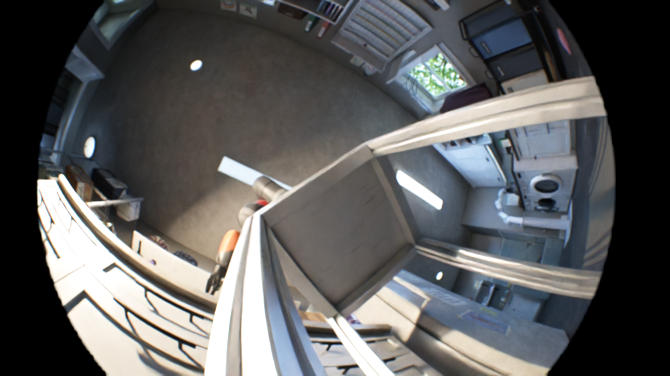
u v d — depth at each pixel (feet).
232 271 0.431
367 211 1.628
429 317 1.557
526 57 1.551
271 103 6.218
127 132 3.995
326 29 4.811
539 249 5.214
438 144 8.149
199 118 5.280
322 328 1.472
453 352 1.002
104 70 2.470
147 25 3.337
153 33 3.712
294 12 4.193
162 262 2.841
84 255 0.358
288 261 1.259
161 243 3.333
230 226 5.734
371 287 1.515
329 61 7.022
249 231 0.901
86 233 0.517
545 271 0.444
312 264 1.450
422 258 8.909
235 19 5.348
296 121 6.555
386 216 1.703
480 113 0.579
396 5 3.353
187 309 0.850
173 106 4.830
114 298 0.371
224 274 2.418
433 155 9.160
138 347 0.288
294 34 6.041
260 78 6.032
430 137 0.924
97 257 0.503
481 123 0.604
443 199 9.489
